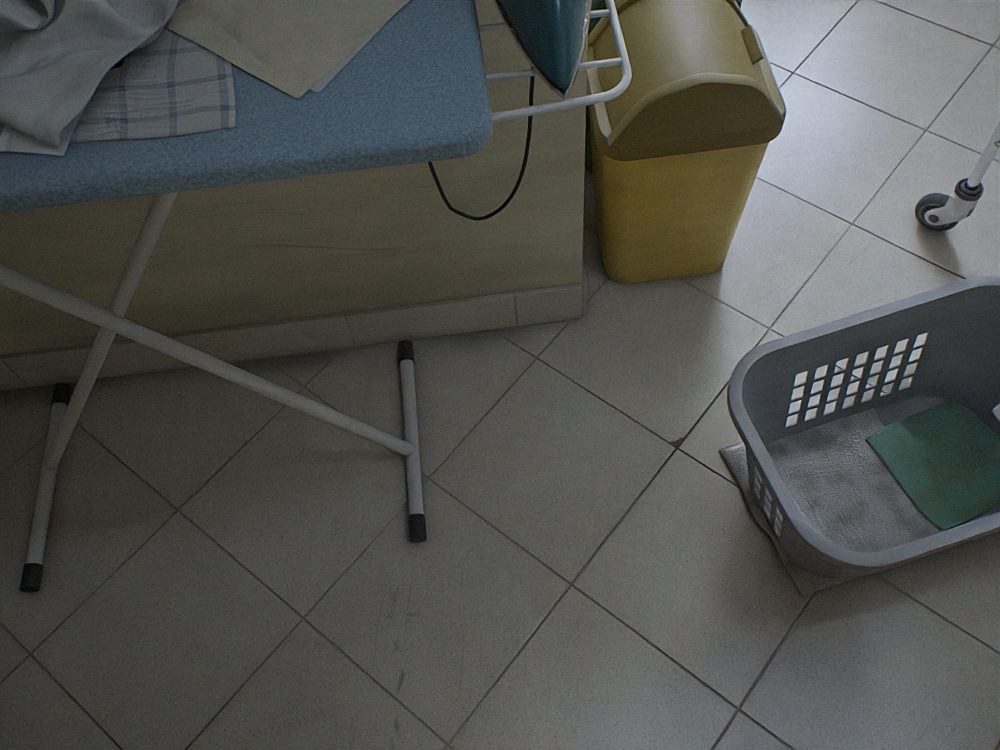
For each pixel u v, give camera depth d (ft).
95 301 5.098
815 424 5.158
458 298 5.421
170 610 4.908
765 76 4.811
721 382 5.399
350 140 2.565
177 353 4.138
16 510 5.265
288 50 2.759
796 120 6.413
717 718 4.464
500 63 4.015
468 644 4.716
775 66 6.694
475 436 5.319
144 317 5.263
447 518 5.072
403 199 4.666
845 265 5.767
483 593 4.846
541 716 4.517
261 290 5.165
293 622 4.832
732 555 4.867
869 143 6.263
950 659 4.540
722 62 4.480
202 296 5.156
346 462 5.286
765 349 4.540
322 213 4.691
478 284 5.327
